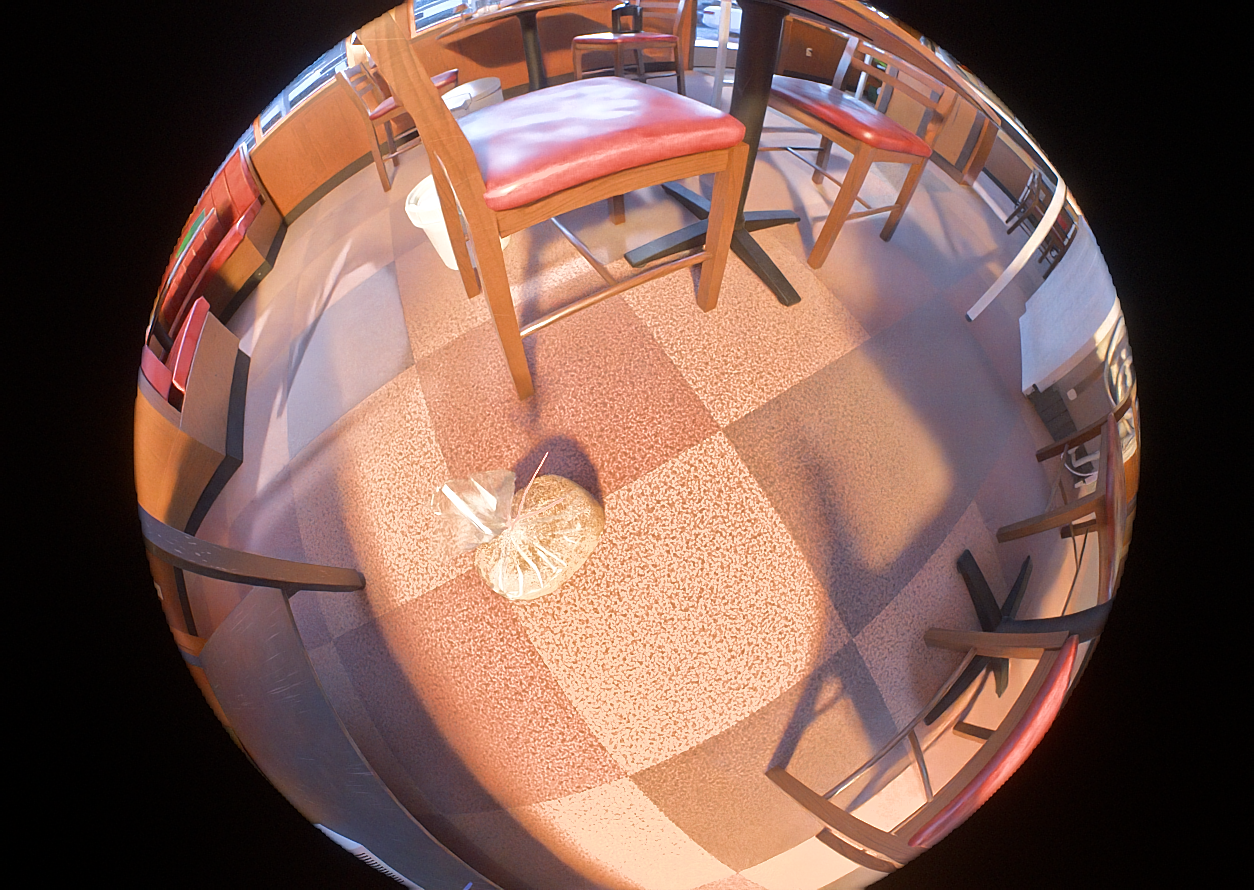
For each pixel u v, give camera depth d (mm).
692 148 362
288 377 768
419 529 631
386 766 431
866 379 732
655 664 555
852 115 440
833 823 226
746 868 338
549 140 327
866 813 368
